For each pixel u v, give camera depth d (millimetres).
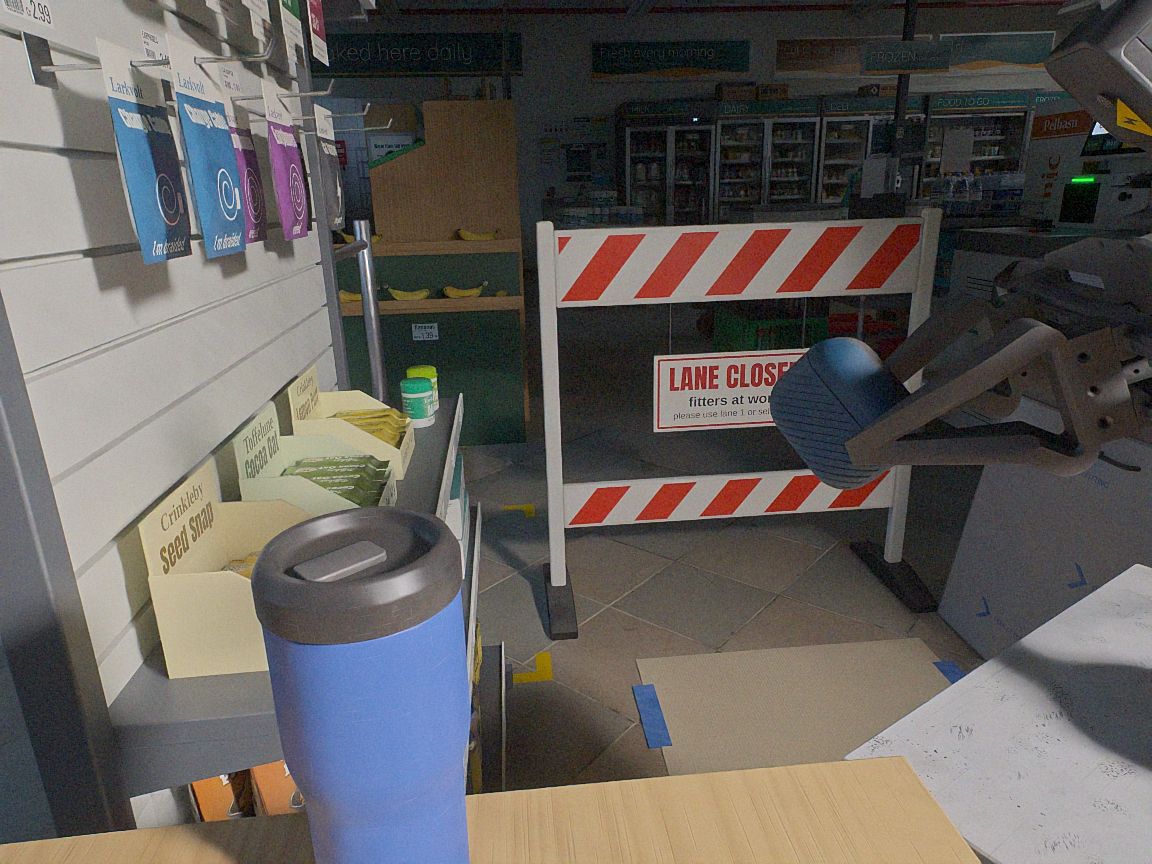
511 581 2202
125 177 567
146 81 594
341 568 298
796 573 2204
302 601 275
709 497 2025
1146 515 1412
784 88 9451
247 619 630
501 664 1598
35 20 565
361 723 290
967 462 278
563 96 9624
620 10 9146
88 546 592
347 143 9595
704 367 1923
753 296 1872
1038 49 10052
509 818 396
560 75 9595
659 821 392
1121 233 284
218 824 399
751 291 1868
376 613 277
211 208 574
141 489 678
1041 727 507
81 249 607
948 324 324
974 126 10104
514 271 3342
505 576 2233
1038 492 1676
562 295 1826
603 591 2133
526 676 1769
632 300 1846
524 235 10138
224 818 707
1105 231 2679
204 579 615
